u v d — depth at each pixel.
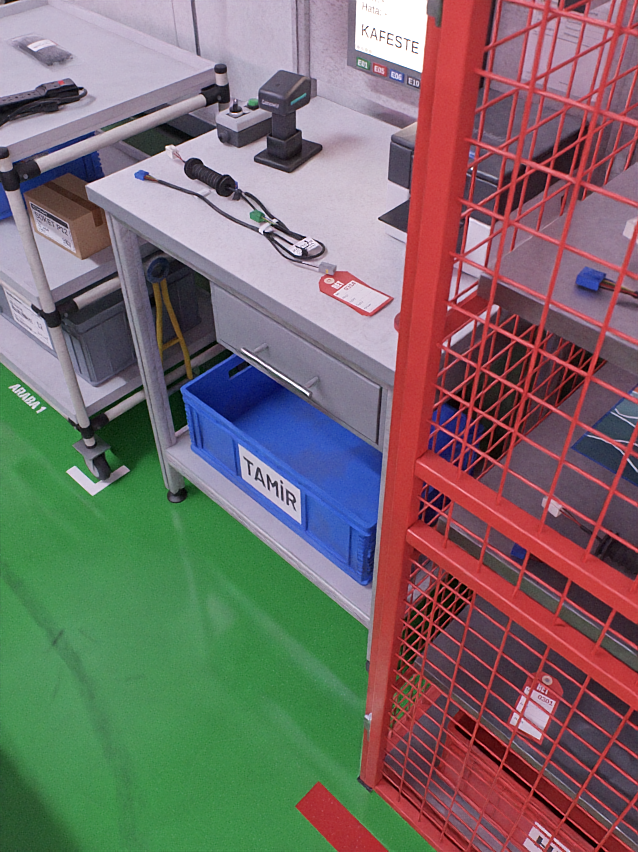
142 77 1.884
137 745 1.722
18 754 1.711
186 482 2.244
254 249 1.369
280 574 2.025
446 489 0.850
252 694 1.800
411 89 1.517
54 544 2.097
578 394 1.253
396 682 1.371
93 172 2.212
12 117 1.707
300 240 1.388
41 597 1.984
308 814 1.620
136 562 2.055
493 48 0.651
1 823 1.615
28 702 1.793
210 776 1.675
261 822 1.611
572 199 0.569
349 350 1.196
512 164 1.192
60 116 1.739
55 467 2.288
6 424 2.412
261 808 1.629
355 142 1.645
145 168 1.574
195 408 1.864
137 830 1.602
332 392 1.335
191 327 2.361
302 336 1.307
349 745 1.718
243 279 1.308
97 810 1.630
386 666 1.202
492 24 1.385
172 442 2.043
